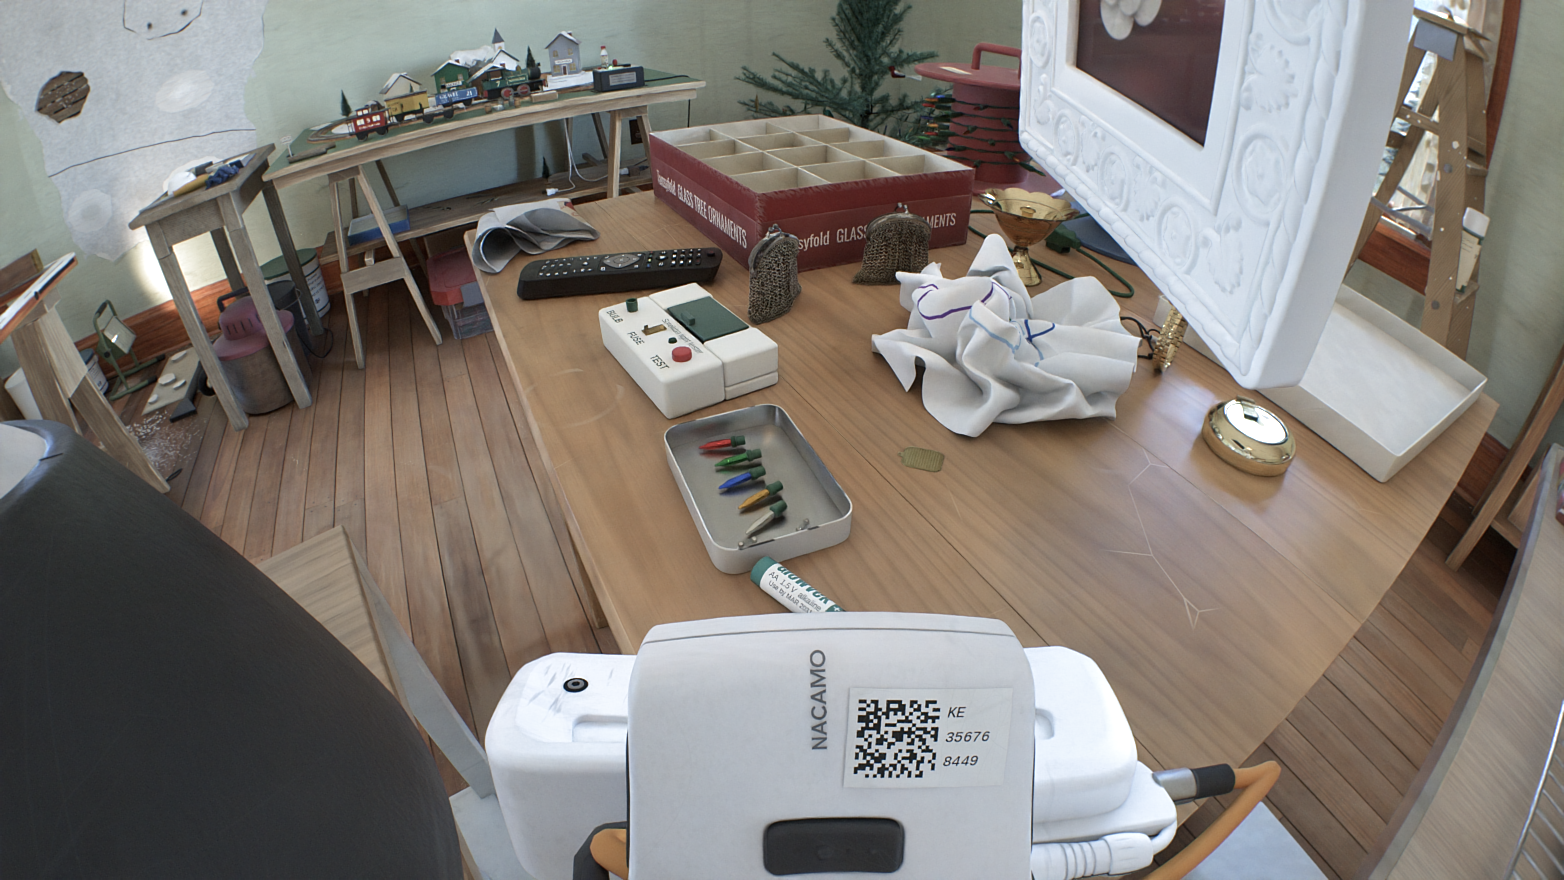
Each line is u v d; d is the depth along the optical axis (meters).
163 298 2.101
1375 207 1.335
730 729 0.095
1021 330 0.442
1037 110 0.252
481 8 2.133
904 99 2.058
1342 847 0.759
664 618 0.309
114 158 1.693
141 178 1.803
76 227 1.727
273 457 1.605
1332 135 0.101
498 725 0.178
